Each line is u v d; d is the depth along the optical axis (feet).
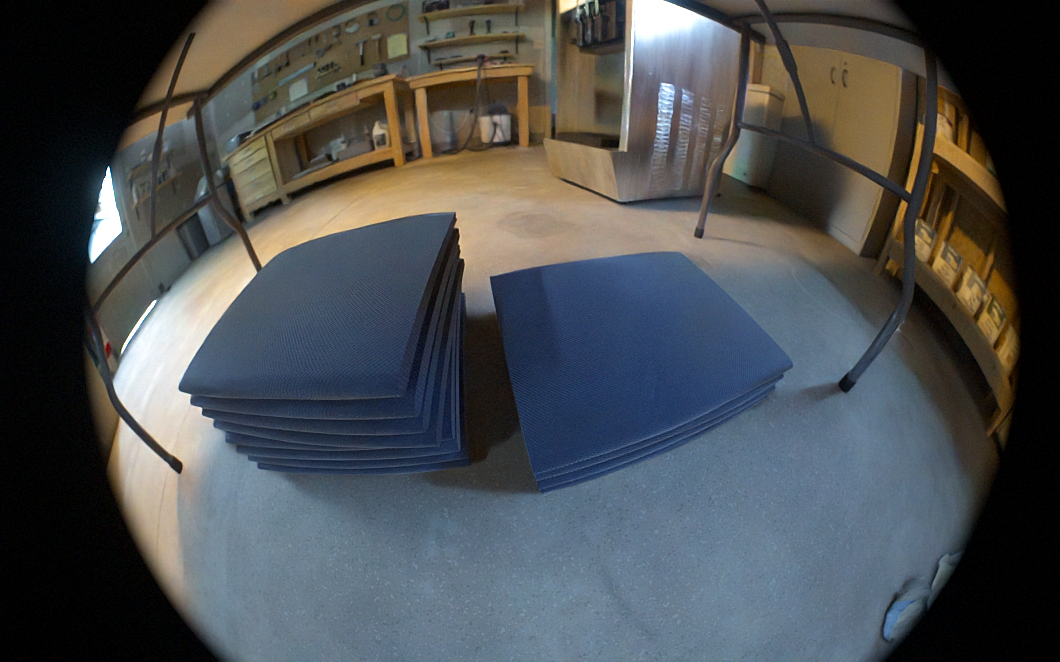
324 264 0.844
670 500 0.843
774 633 0.336
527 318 1.107
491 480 0.921
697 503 0.820
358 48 4.944
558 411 0.796
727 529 0.721
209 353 0.471
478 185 3.960
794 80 0.731
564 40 2.585
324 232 3.014
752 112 4.302
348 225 3.076
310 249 0.973
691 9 1.044
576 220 2.727
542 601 0.599
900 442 0.696
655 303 1.172
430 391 0.693
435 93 7.196
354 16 3.920
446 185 4.132
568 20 2.369
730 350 0.957
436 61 6.179
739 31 1.117
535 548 0.739
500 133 7.665
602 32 1.967
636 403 0.807
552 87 17.648
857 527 0.506
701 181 3.452
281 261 0.921
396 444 0.636
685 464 0.945
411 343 0.584
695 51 2.011
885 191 2.059
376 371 0.490
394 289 0.703
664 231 2.602
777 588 0.481
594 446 0.714
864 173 0.715
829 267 2.391
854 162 0.756
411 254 0.856
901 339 1.385
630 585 0.627
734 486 0.844
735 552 0.646
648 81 2.142
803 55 2.274
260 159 4.771
